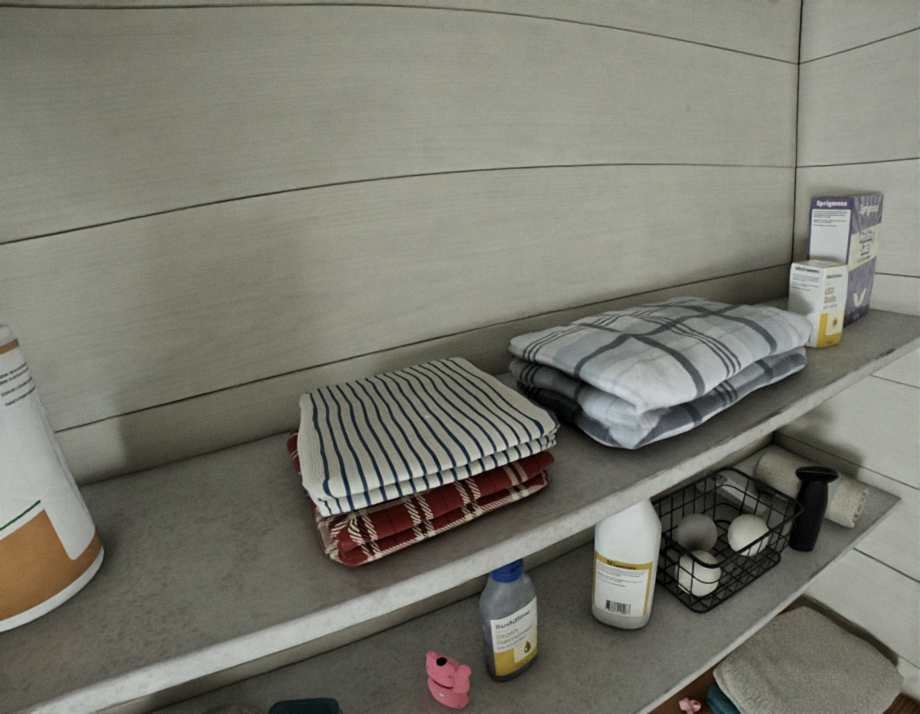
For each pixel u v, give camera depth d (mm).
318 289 529
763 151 781
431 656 546
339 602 292
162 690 569
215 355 499
